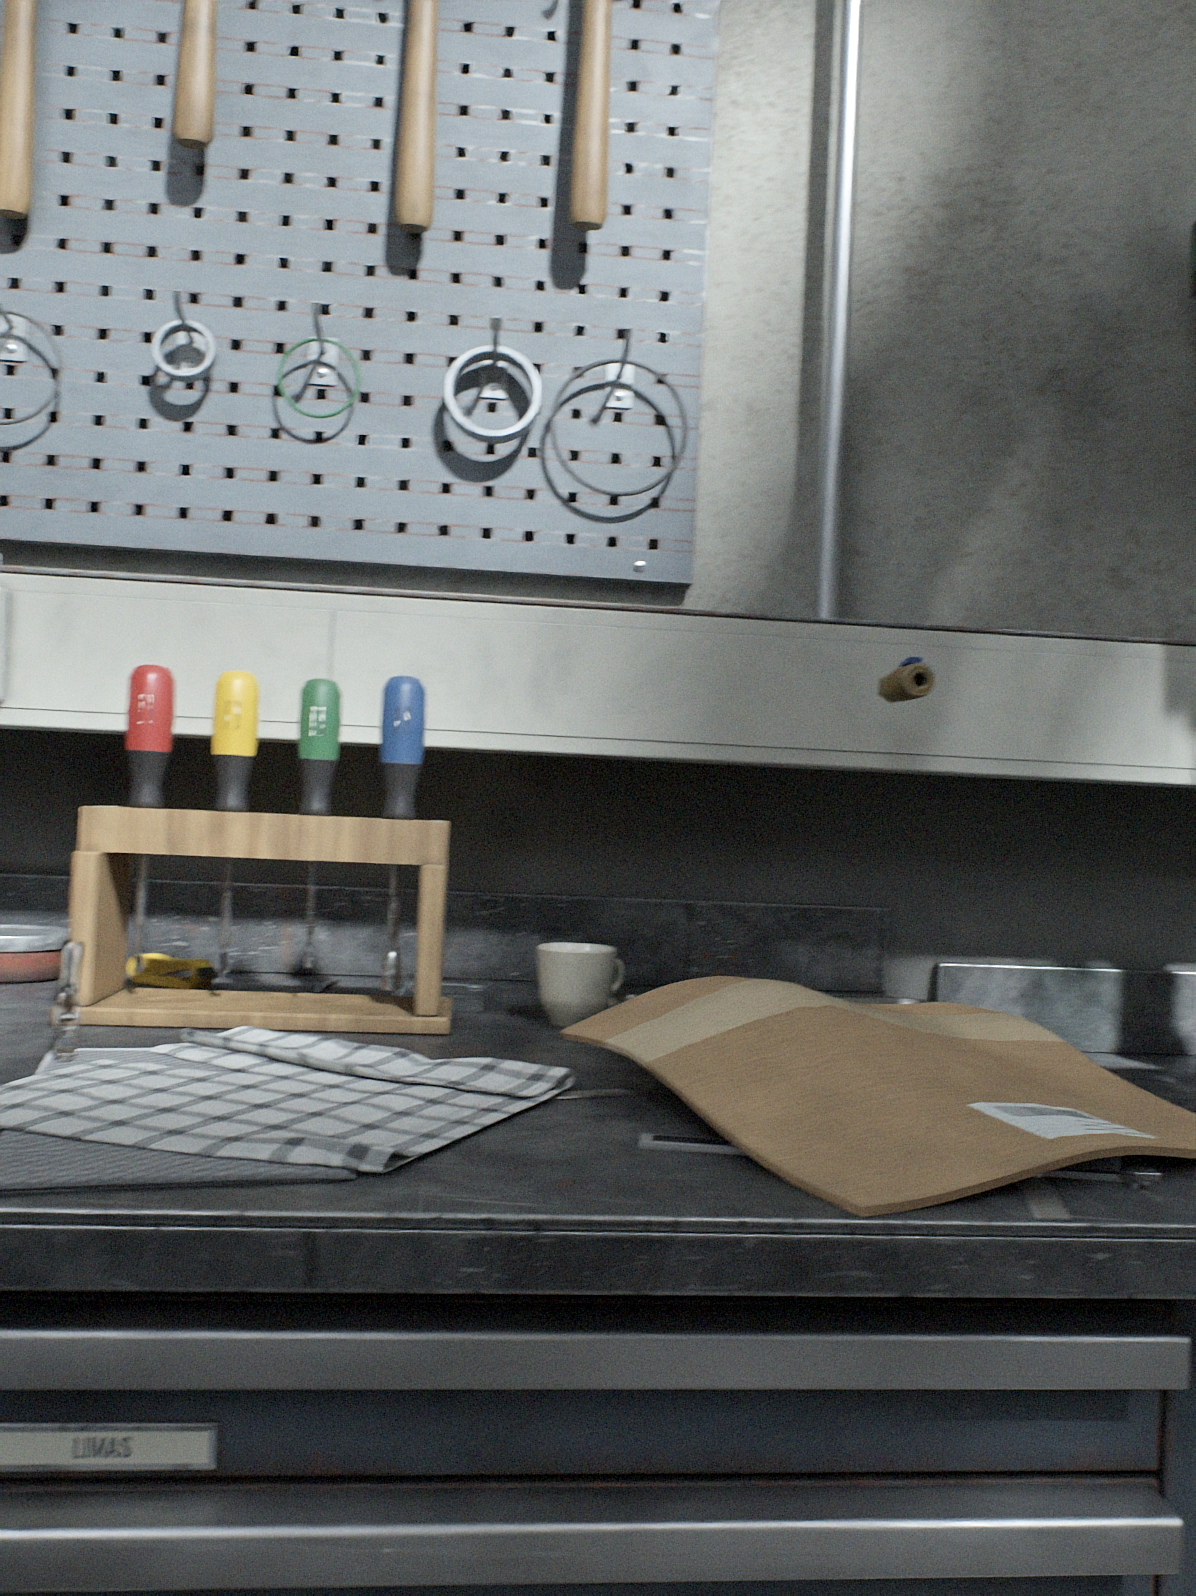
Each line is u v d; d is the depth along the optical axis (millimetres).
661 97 1196
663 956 1196
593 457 1187
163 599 992
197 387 1151
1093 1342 550
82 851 865
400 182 1137
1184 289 1268
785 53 1229
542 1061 806
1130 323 1262
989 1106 629
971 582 1244
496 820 1195
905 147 1240
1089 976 1238
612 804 1207
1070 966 1251
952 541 1242
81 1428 535
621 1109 684
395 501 1168
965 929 1241
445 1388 522
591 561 1186
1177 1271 523
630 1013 743
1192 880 1264
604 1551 528
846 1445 569
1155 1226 522
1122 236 1262
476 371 1177
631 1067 800
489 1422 553
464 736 1015
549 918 1186
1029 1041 793
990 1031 794
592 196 1140
